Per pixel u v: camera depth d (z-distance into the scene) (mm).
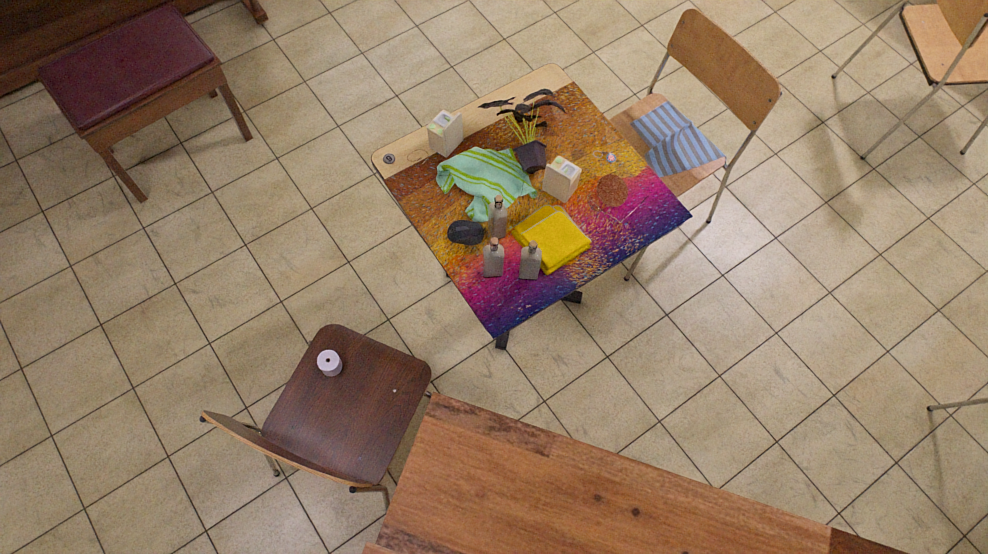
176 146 2972
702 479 2441
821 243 2854
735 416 2539
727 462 2468
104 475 2395
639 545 1636
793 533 1657
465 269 1941
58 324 2621
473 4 3363
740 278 2777
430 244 1971
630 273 2711
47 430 2454
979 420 2557
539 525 1649
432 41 3258
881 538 2374
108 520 2334
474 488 1681
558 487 1687
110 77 2481
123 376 2543
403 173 2069
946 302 2756
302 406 2061
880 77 3235
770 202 2931
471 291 1913
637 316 2696
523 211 2025
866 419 2547
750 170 2997
